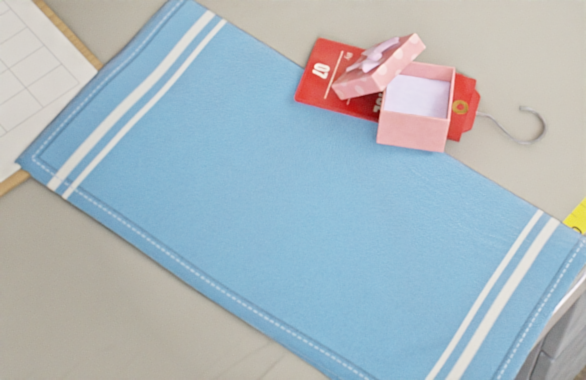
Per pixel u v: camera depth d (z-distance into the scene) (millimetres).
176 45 932
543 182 901
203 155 885
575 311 1190
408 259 856
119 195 860
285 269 843
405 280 847
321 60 931
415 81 902
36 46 919
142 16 947
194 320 820
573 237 872
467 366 817
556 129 926
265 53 937
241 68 927
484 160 906
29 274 826
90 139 879
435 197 883
